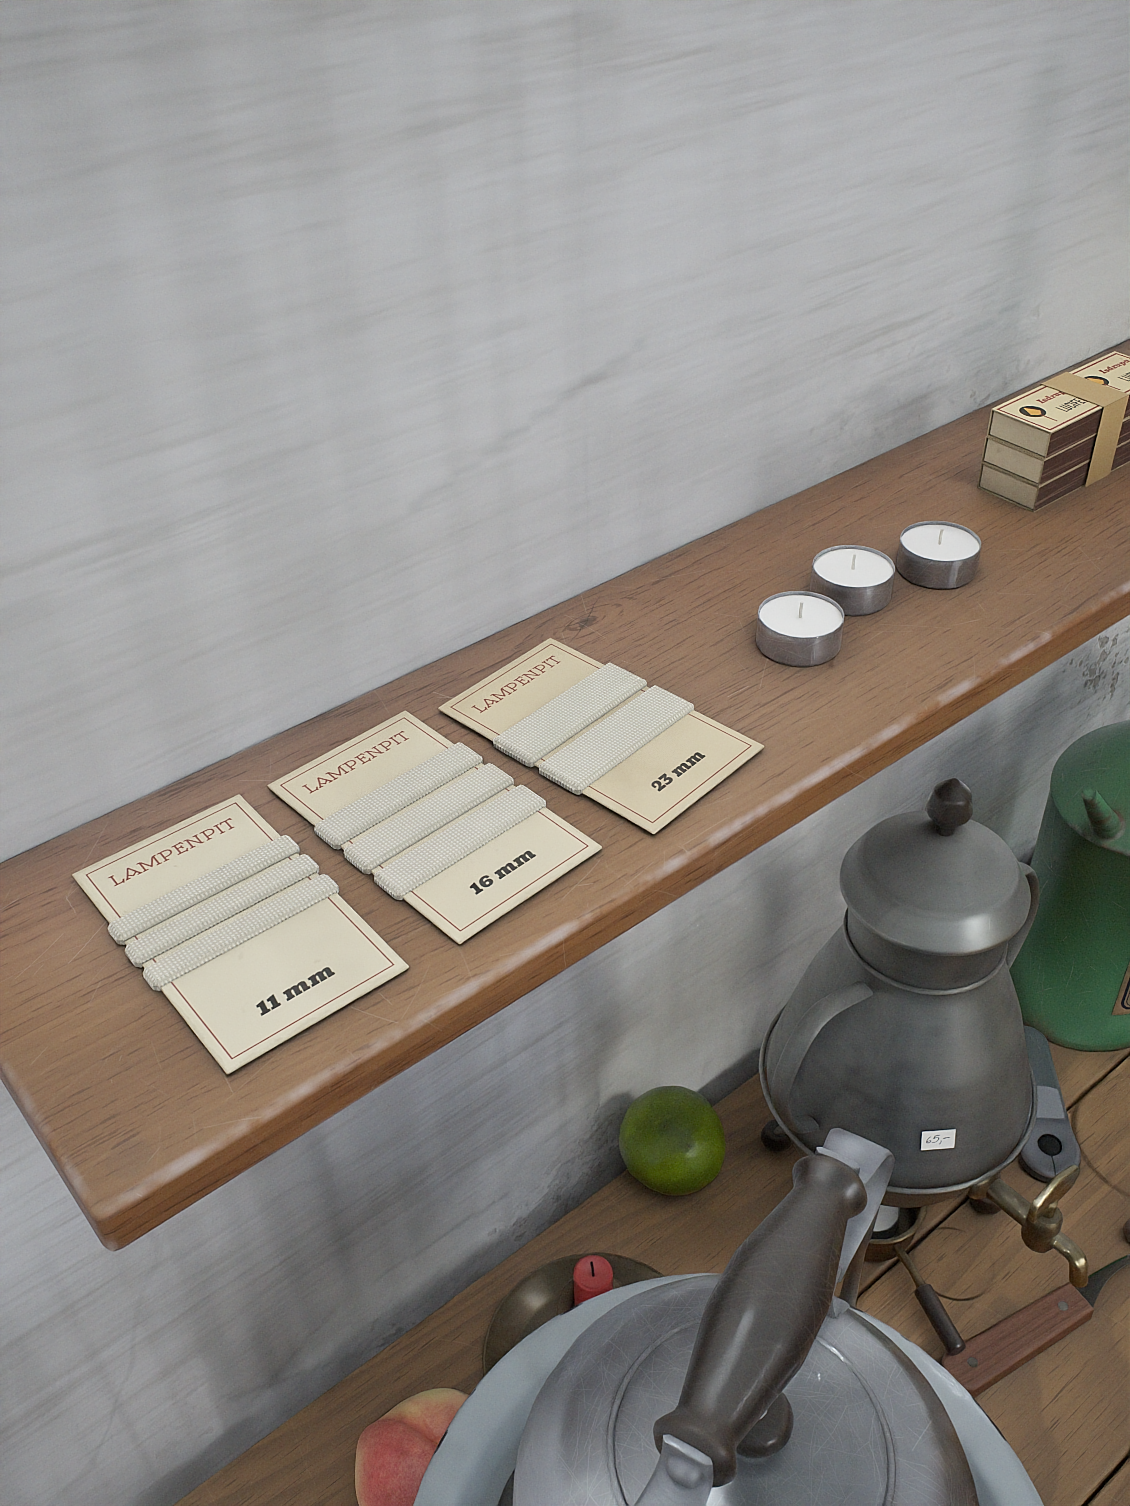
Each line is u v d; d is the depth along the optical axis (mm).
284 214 472
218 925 489
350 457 538
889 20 610
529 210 536
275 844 517
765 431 692
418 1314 901
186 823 532
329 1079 442
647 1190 931
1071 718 1114
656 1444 392
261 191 462
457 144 501
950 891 673
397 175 492
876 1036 722
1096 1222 903
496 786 541
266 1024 453
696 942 898
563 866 508
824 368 698
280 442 514
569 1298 798
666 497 668
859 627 630
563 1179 939
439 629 614
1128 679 1151
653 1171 885
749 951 952
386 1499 718
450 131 497
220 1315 760
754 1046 1031
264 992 464
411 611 598
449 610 612
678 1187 889
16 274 425
